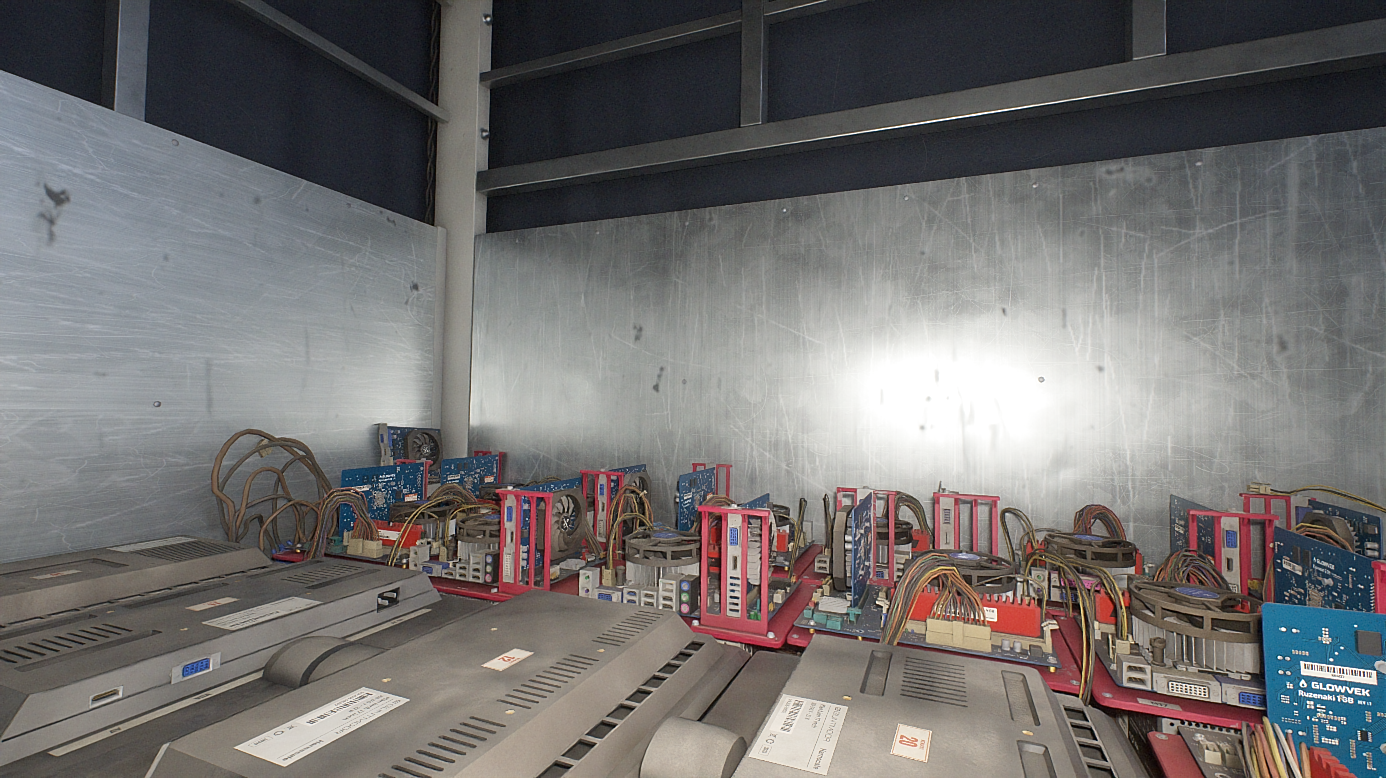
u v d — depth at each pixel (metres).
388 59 1.259
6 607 0.549
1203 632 0.477
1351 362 0.759
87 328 0.778
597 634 0.481
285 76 1.068
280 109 1.058
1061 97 0.891
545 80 1.315
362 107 1.204
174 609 0.523
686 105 1.183
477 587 0.719
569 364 1.197
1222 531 0.628
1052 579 0.683
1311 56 0.786
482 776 0.307
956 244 0.937
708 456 1.078
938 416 0.937
